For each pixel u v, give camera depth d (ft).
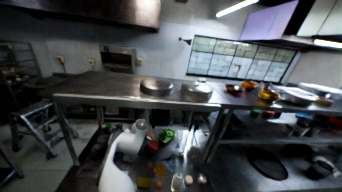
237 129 3.124
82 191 2.588
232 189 3.015
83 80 2.715
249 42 9.001
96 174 2.921
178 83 3.419
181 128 8.987
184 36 8.390
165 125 8.904
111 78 3.082
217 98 2.748
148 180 2.868
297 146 4.312
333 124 4.366
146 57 8.787
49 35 7.607
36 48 7.862
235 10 7.967
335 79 7.917
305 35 5.132
